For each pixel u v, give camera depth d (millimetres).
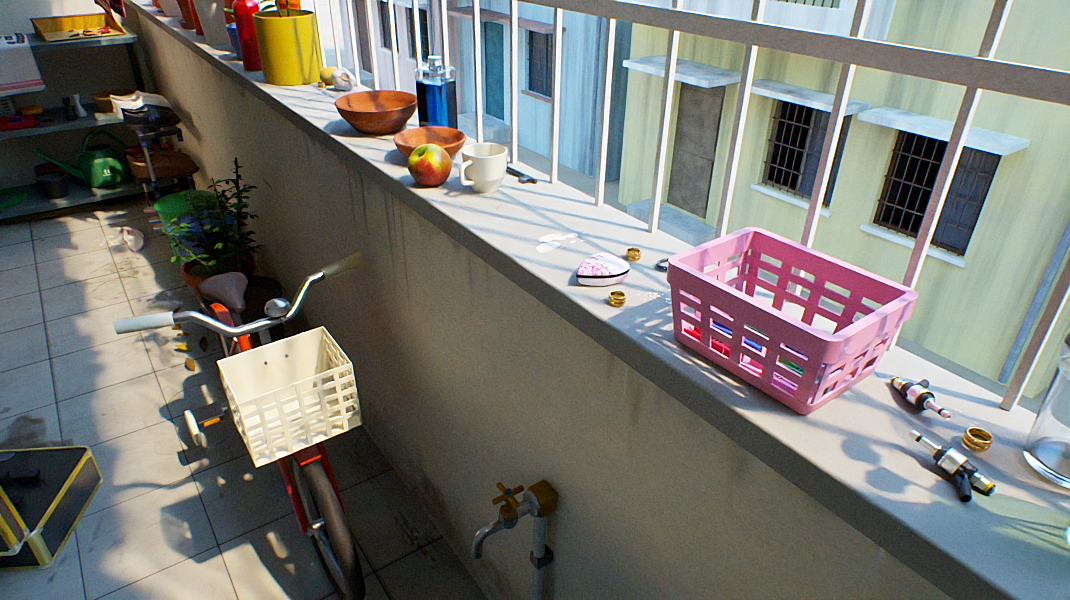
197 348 2521
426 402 1582
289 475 1515
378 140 1419
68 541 1764
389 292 1576
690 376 718
